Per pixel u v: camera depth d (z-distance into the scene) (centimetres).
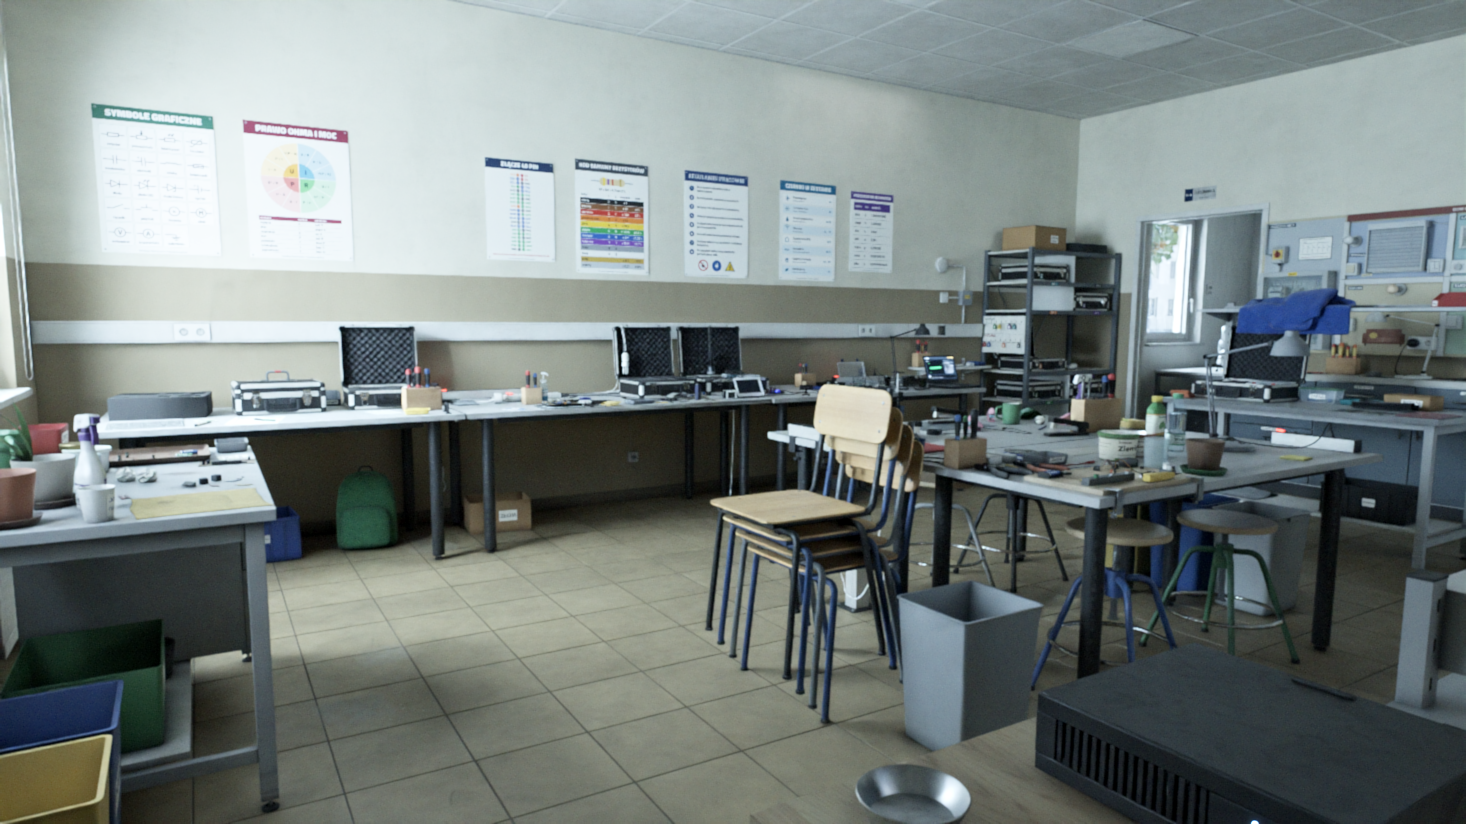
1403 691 109.5
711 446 619.8
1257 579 364.5
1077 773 87.8
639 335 558.6
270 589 393.4
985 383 751.2
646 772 236.5
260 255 463.2
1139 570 415.7
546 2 502.3
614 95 556.6
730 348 596.6
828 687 265.2
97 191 425.2
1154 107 725.6
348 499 458.6
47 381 422.5
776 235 630.4
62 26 412.1
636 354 557.2
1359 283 598.1
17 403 376.5
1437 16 516.9
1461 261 548.7
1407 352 578.2
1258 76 645.1
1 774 158.5
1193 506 385.0
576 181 548.7
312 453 486.3
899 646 279.2
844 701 281.3
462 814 216.0
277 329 466.4
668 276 589.0
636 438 588.7
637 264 575.8
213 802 220.7
